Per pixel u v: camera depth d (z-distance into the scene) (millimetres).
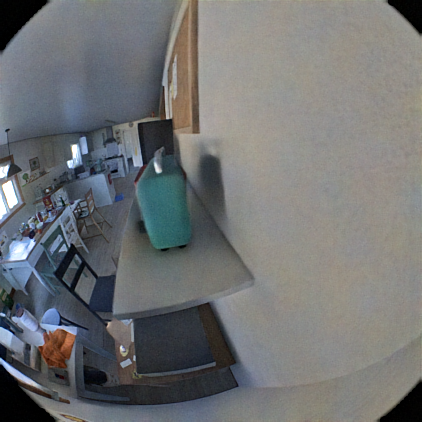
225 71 200
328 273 110
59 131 2674
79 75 745
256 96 155
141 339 490
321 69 72
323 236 114
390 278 55
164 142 832
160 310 198
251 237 241
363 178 73
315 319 122
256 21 97
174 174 246
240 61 157
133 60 891
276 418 51
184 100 453
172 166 292
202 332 552
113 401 411
